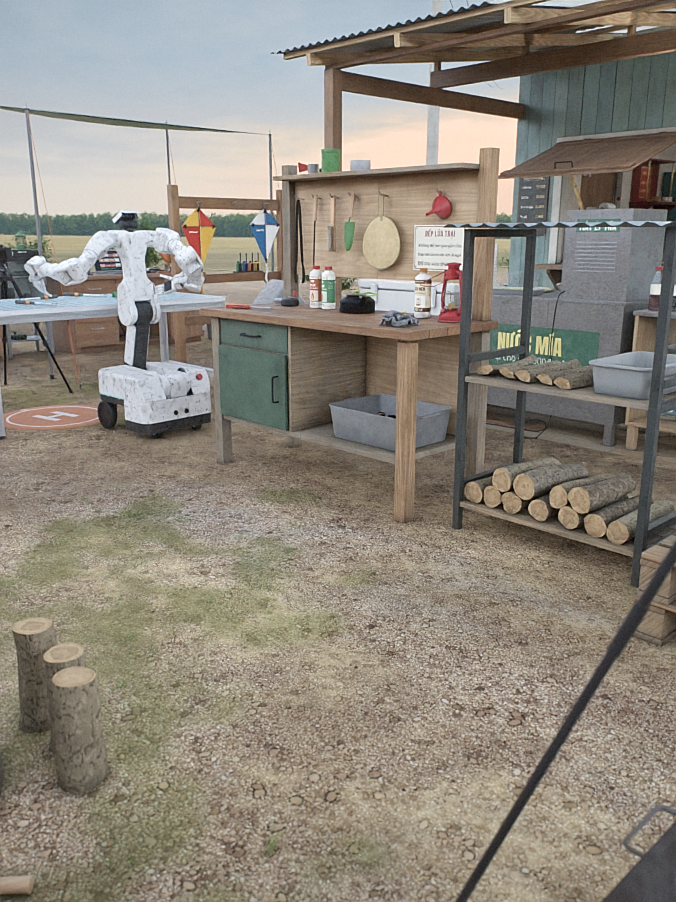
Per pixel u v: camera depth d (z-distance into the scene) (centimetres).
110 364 780.1
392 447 364.4
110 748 201.2
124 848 168.9
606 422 481.6
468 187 364.7
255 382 411.9
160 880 160.6
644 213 463.3
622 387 287.7
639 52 534.6
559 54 574.0
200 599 282.2
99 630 260.4
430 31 546.0
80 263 474.4
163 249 517.6
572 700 221.7
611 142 665.6
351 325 351.3
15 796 184.4
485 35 483.9
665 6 535.5
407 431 345.1
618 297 469.9
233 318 410.4
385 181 398.6
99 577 300.2
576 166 616.3
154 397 490.9
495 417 558.8
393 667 238.2
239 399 424.3
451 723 211.3
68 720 181.3
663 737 205.8
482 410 379.9
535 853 167.5
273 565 310.8
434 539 337.1
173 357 823.9
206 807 180.7
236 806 181.0
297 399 399.9
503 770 193.0
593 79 686.5
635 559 290.4
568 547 328.7
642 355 317.5
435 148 1204.4
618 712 216.3
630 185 889.3
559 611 273.4
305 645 250.8
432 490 400.9
